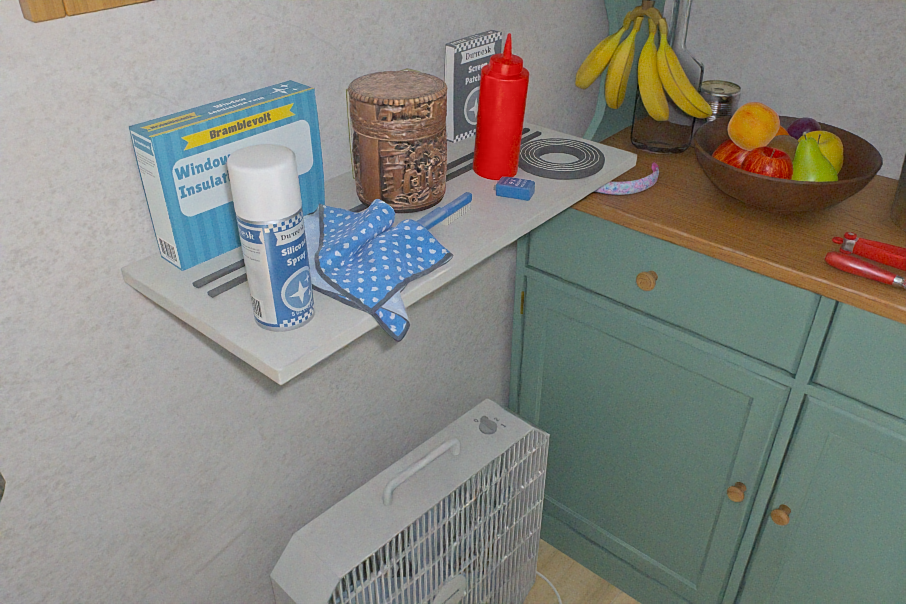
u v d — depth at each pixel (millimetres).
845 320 1042
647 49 1188
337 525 1130
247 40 830
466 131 1112
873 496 1137
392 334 740
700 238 1112
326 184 985
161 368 904
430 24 1041
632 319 1287
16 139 685
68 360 806
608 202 1210
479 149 980
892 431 1071
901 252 1041
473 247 848
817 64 1293
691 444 1329
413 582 1218
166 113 788
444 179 924
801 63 1309
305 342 701
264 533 1171
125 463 915
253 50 841
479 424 1304
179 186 764
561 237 1314
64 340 794
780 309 1099
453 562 1393
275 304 698
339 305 751
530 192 939
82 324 803
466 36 1107
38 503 842
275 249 666
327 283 758
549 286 1388
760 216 1169
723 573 1405
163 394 921
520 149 1057
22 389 778
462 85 1067
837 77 1281
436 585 1278
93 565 935
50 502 854
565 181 993
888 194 1234
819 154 1118
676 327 1242
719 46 1388
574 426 1510
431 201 912
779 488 1238
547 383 1508
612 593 1643
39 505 844
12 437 789
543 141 1081
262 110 803
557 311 1397
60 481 854
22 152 693
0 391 761
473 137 1121
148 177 763
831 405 1116
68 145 723
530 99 1295
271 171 628
